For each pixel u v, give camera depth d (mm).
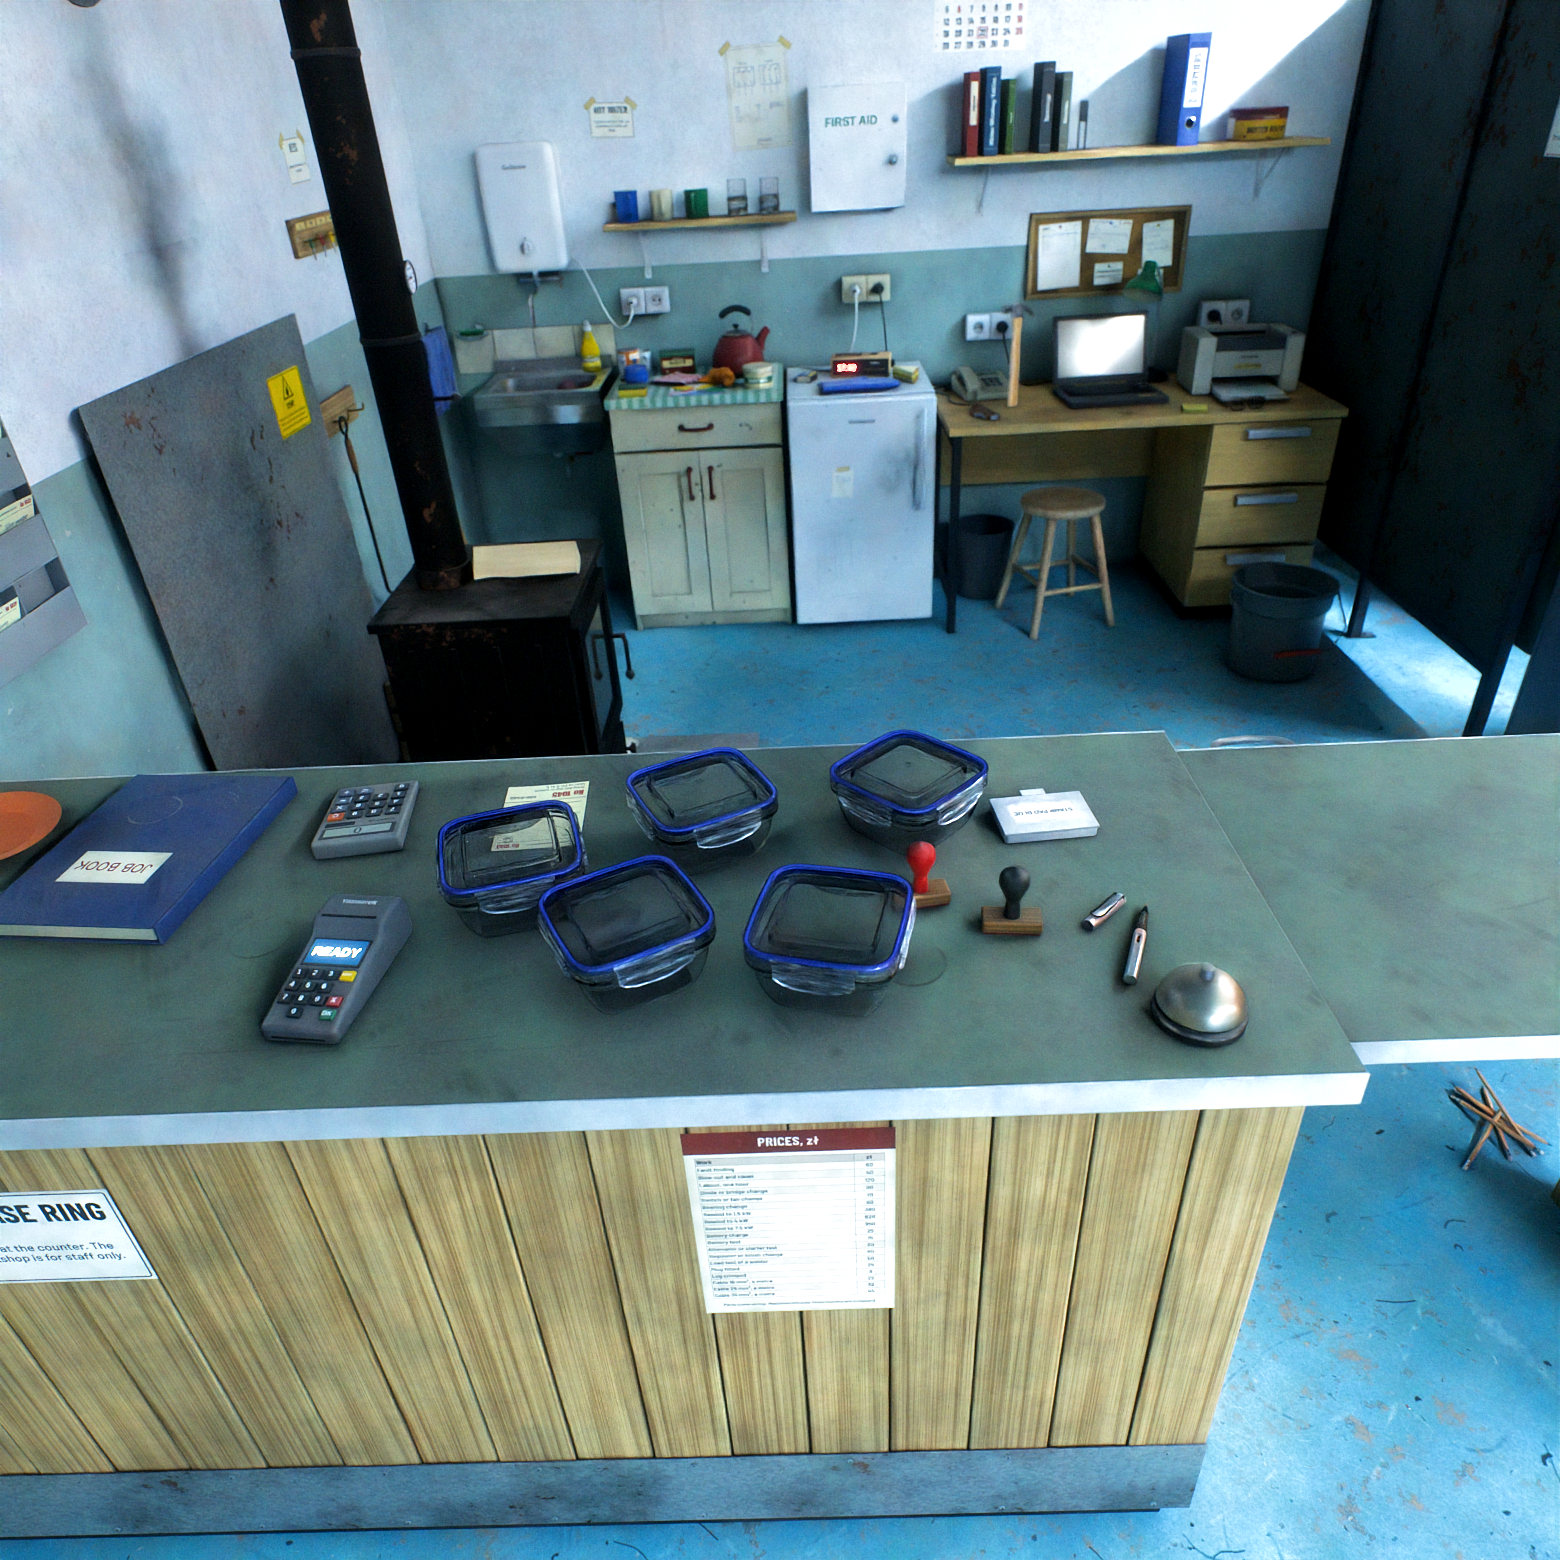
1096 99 3658
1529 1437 1589
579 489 4360
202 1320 1239
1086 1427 1361
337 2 1989
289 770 1502
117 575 2051
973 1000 1058
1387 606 4037
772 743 3407
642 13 3532
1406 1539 1487
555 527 4444
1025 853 1255
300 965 1098
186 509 2236
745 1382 1307
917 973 1094
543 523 4435
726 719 3554
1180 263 3909
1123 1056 988
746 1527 1540
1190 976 1001
